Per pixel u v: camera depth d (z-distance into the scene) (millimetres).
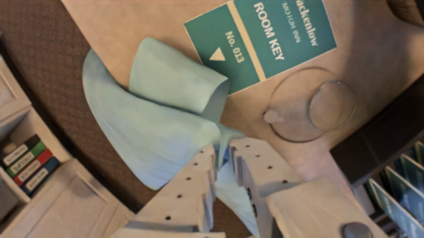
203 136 96
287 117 137
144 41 111
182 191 64
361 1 114
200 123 97
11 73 863
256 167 72
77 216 773
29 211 594
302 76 129
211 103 131
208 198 68
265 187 60
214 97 130
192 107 106
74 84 976
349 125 138
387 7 113
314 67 127
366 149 118
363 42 121
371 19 116
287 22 120
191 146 100
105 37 128
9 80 833
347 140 137
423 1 79
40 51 936
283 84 131
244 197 112
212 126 95
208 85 100
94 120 1028
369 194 132
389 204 94
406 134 101
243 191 109
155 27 125
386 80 127
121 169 1114
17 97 838
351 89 129
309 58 125
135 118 113
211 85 100
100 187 1007
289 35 122
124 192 1173
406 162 100
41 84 991
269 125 139
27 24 898
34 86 998
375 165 103
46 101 1019
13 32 913
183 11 122
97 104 149
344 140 139
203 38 125
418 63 122
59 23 891
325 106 134
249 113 137
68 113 1029
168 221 50
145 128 110
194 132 97
